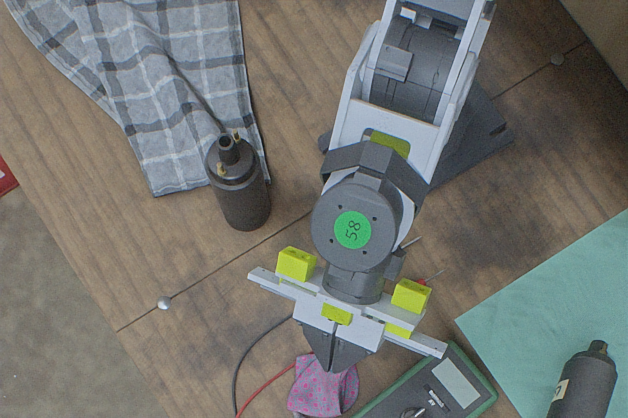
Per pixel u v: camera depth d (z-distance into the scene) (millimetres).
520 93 710
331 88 710
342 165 389
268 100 709
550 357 677
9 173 1585
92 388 1581
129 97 693
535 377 675
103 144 702
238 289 685
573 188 698
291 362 676
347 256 405
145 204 695
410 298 518
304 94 709
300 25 718
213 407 671
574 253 689
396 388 634
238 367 673
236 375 672
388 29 392
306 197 696
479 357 678
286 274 523
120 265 687
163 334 679
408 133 394
